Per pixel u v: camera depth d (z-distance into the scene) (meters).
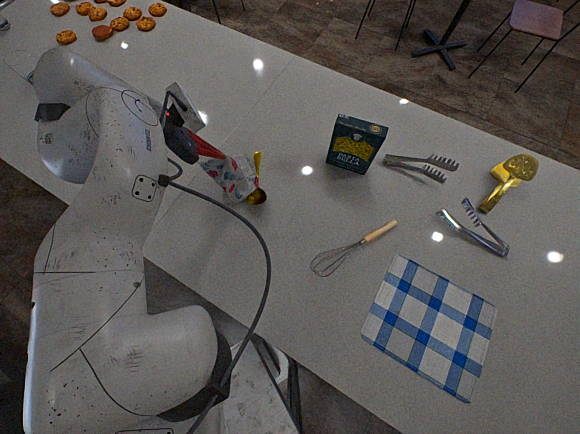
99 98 0.235
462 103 2.157
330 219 0.727
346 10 2.635
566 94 2.180
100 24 1.060
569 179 0.765
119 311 0.207
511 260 0.678
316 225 0.721
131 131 0.239
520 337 0.610
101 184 0.214
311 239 0.706
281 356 1.344
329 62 2.358
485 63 2.328
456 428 0.547
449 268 0.672
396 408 0.561
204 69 0.956
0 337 1.530
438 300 0.640
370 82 2.259
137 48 1.003
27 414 0.169
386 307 0.636
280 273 0.673
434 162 0.713
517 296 0.644
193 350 0.210
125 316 0.208
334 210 0.737
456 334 0.611
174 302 1.592
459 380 0.576
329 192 0.759
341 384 0.579
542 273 0.664
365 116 0.864
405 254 0.687
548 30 1.822
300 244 0.701
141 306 0.229
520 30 1.835
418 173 0.779
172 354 0.202
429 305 0.636
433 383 0.577
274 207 0.743
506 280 0.659
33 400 0.169
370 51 2.405
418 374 0.584
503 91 2.201
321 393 1.406
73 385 0.172
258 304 0.645
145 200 0.243
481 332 0.612
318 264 0.680
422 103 2.163
